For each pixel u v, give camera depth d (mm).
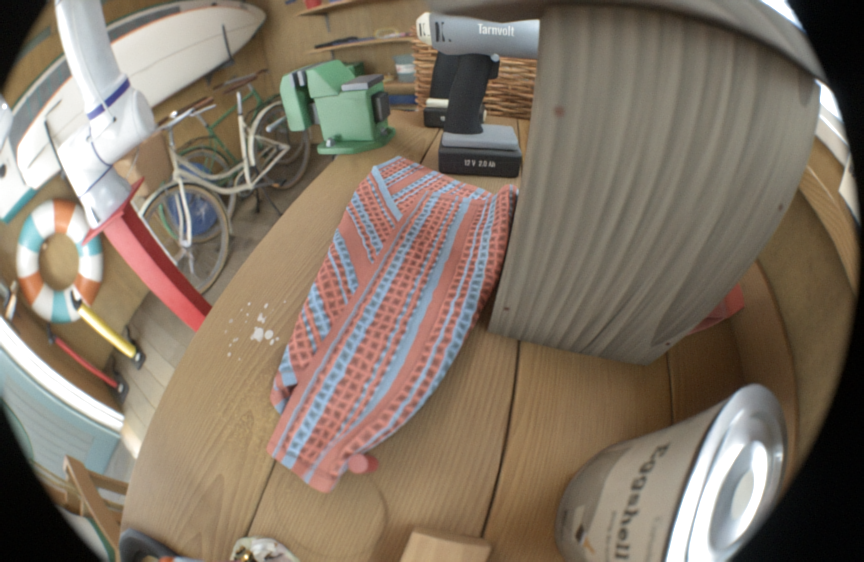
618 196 94
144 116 426
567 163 95
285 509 113
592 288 134
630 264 112
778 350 70
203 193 1269
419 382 166
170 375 979
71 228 636
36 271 372
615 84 66
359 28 1757
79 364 646
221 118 1527
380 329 206
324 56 1996
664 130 66
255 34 1811
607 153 85
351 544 99
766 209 50
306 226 315
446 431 156
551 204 111
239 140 2106
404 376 175
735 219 65
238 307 236
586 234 113
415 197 331
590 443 133
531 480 124
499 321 190
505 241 246
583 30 59
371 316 215
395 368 184
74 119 446
